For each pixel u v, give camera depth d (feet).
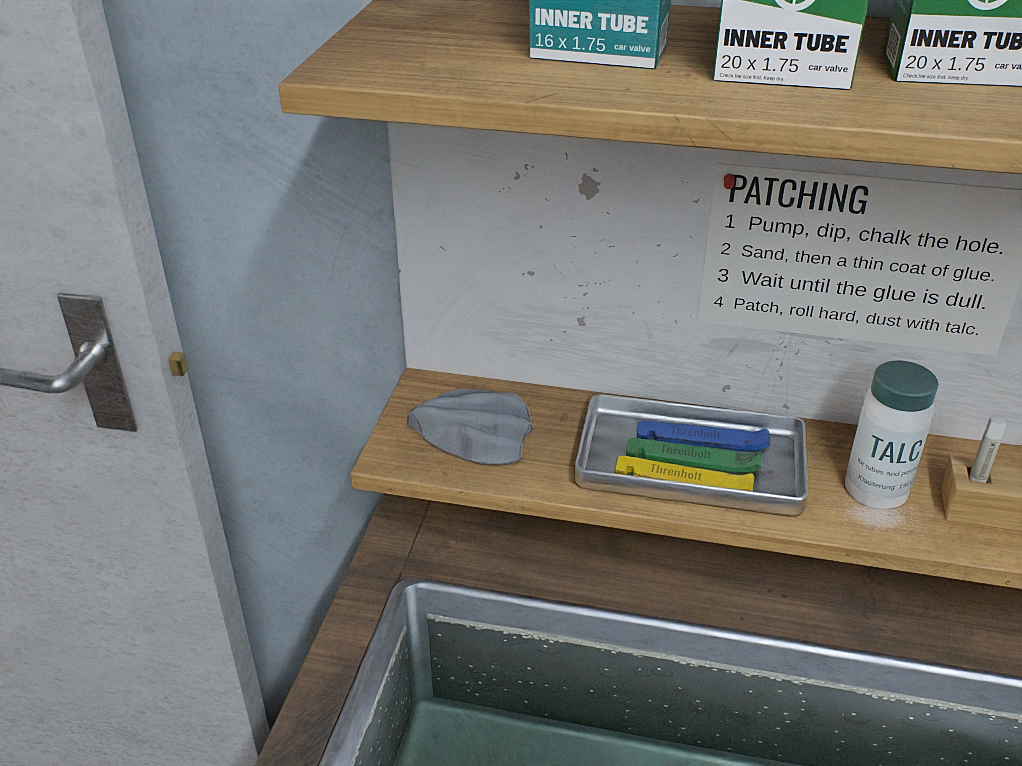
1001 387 2.925
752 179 2.723
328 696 2.653
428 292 3.164
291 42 2.871
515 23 2.465
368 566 3.019
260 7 2.832
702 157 2.725
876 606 2.888
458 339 3.243
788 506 2.749
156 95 3.061
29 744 4.552
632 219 2.873
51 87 2.617
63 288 2.995
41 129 2.695
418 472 2.930
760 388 3.103
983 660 2.736
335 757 2.472
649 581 2.967
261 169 3.129
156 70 3.013
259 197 3.189
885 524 2.752
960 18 2.048
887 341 2.912
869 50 2.298
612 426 3.071
